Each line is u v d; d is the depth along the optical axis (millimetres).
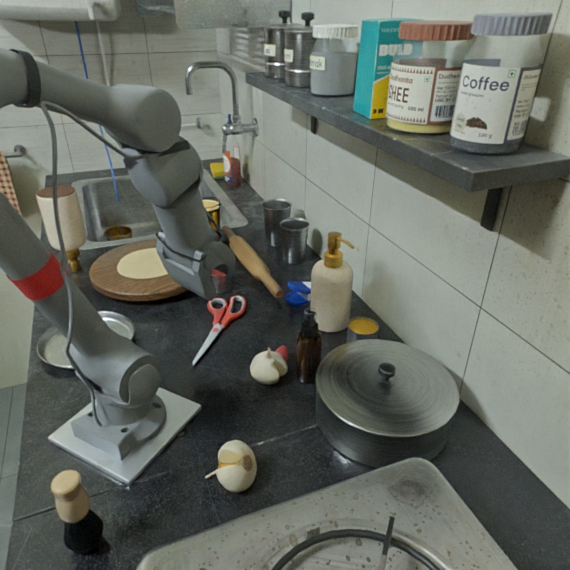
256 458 646
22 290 498
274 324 907
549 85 512
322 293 846
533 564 532
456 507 485
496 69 462
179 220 637
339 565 436
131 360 594
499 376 661
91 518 525
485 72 468
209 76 1694
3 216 445
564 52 491
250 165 1548
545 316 570
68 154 1649
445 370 699
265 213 1150
